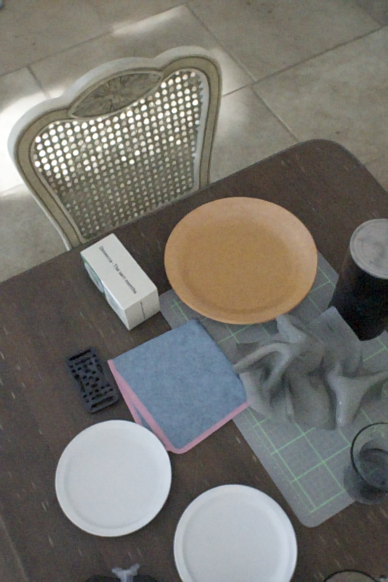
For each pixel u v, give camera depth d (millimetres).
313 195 1259
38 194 1260
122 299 1067
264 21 2640
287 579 910
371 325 1057
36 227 2162
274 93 2441
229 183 1277
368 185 1268
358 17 2641
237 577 928
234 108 2408
